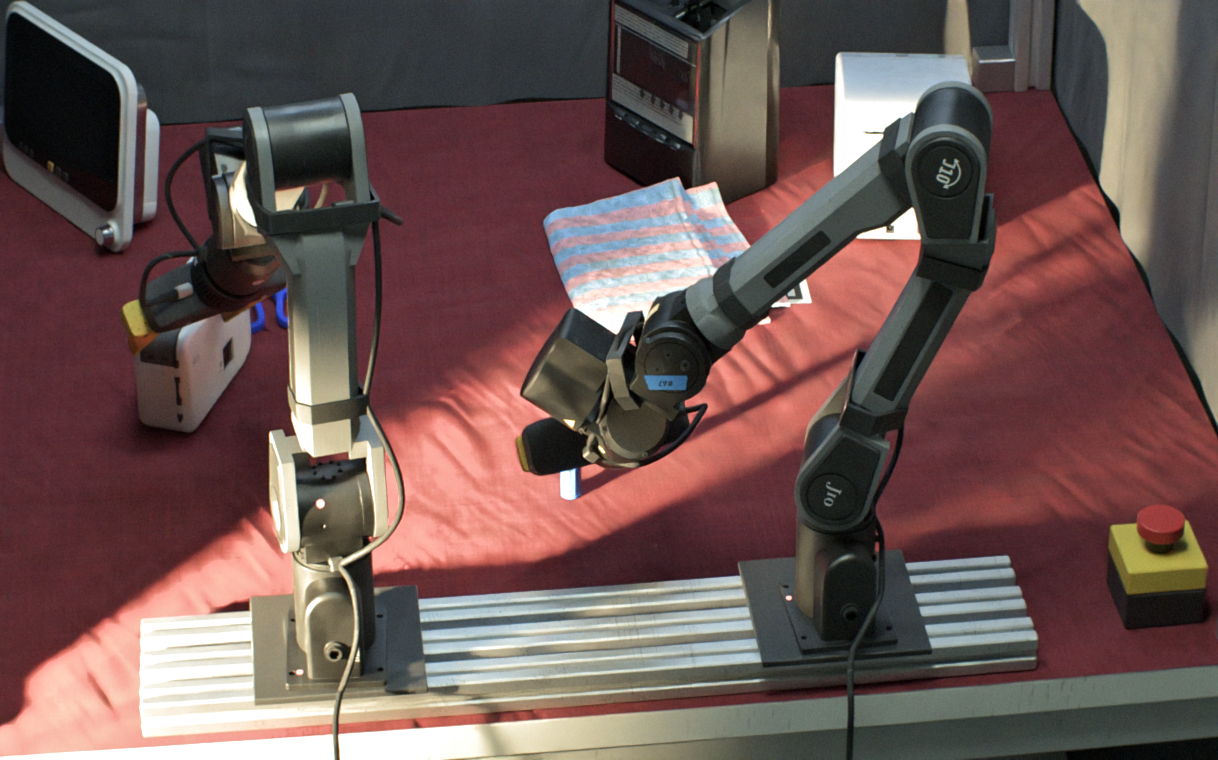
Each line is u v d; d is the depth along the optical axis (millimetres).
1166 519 2730
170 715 2619
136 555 2841
